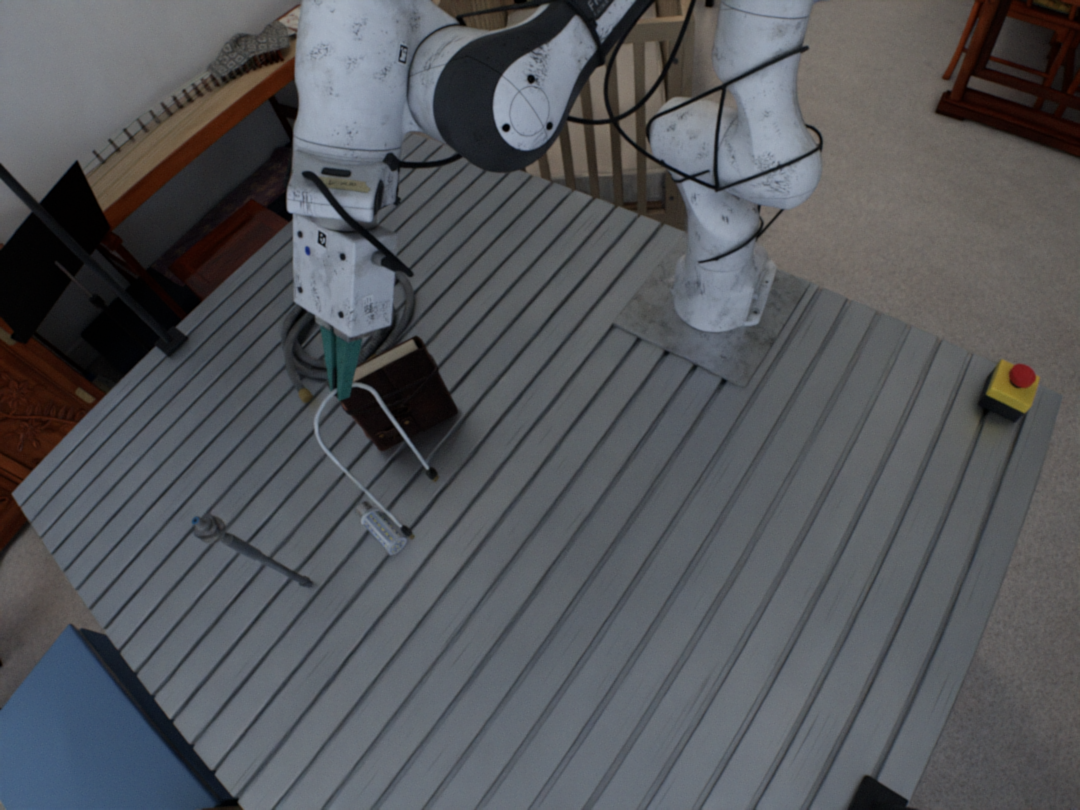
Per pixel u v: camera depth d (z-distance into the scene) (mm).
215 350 1251
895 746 720
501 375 1117
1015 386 883
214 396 1186
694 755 756
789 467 936
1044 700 1352
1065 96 2121
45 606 1905
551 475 991
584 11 415
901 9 2978
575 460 998
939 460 902
